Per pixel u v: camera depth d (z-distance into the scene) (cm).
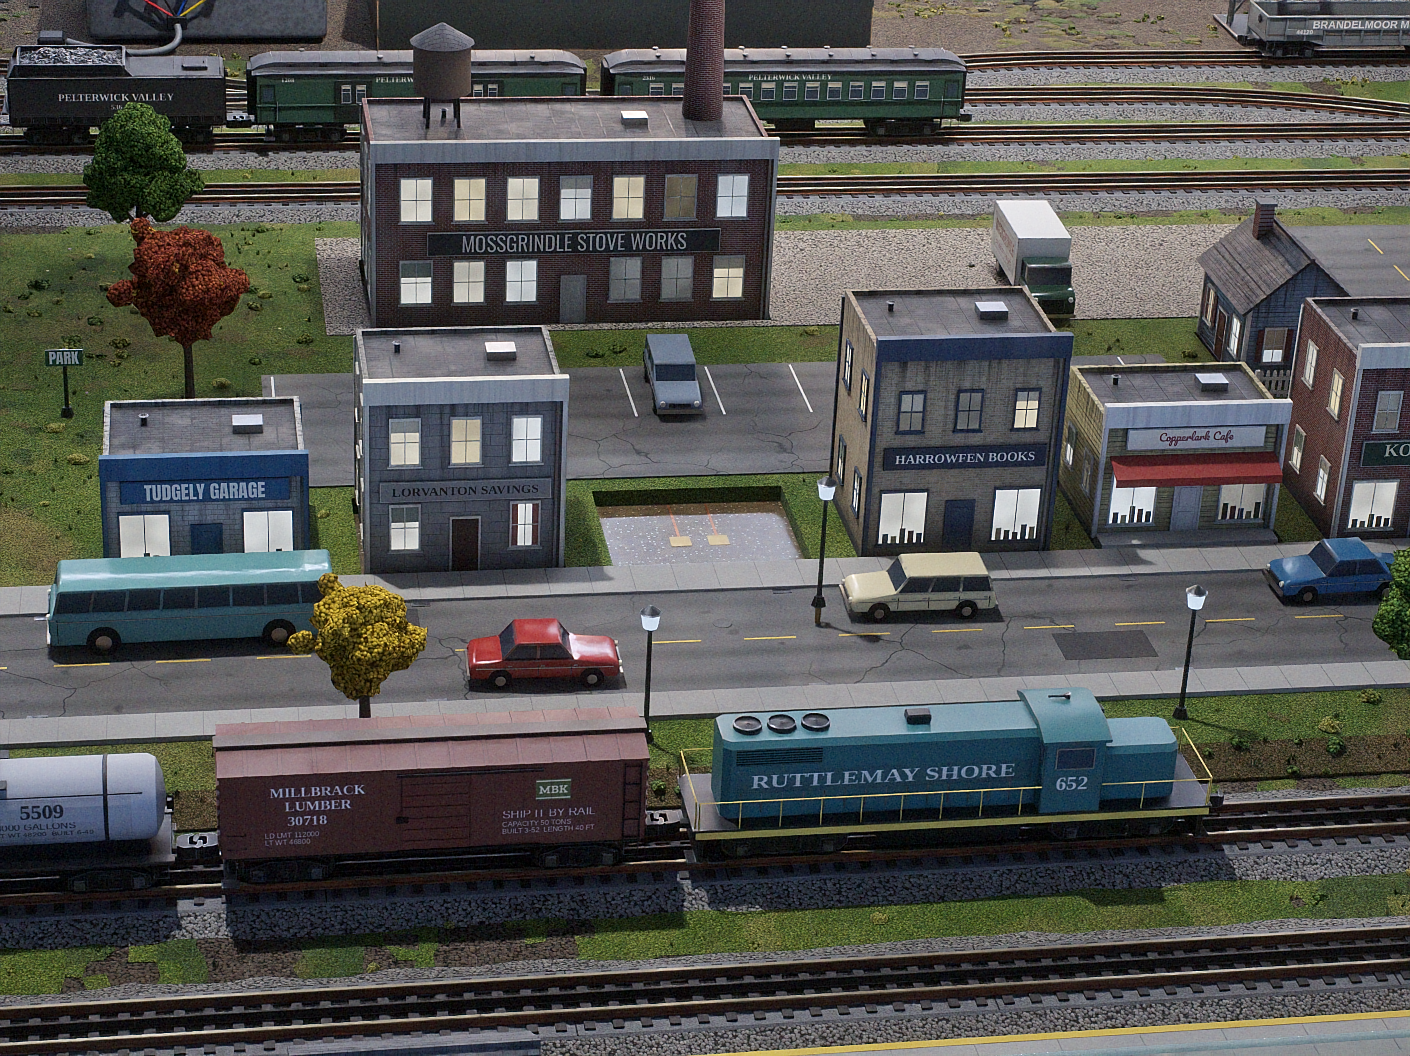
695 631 215.4
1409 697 212.0
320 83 301.8
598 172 260.1
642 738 184.3
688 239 264.0
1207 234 294.0
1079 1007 177.7
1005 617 219.6
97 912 181.5
